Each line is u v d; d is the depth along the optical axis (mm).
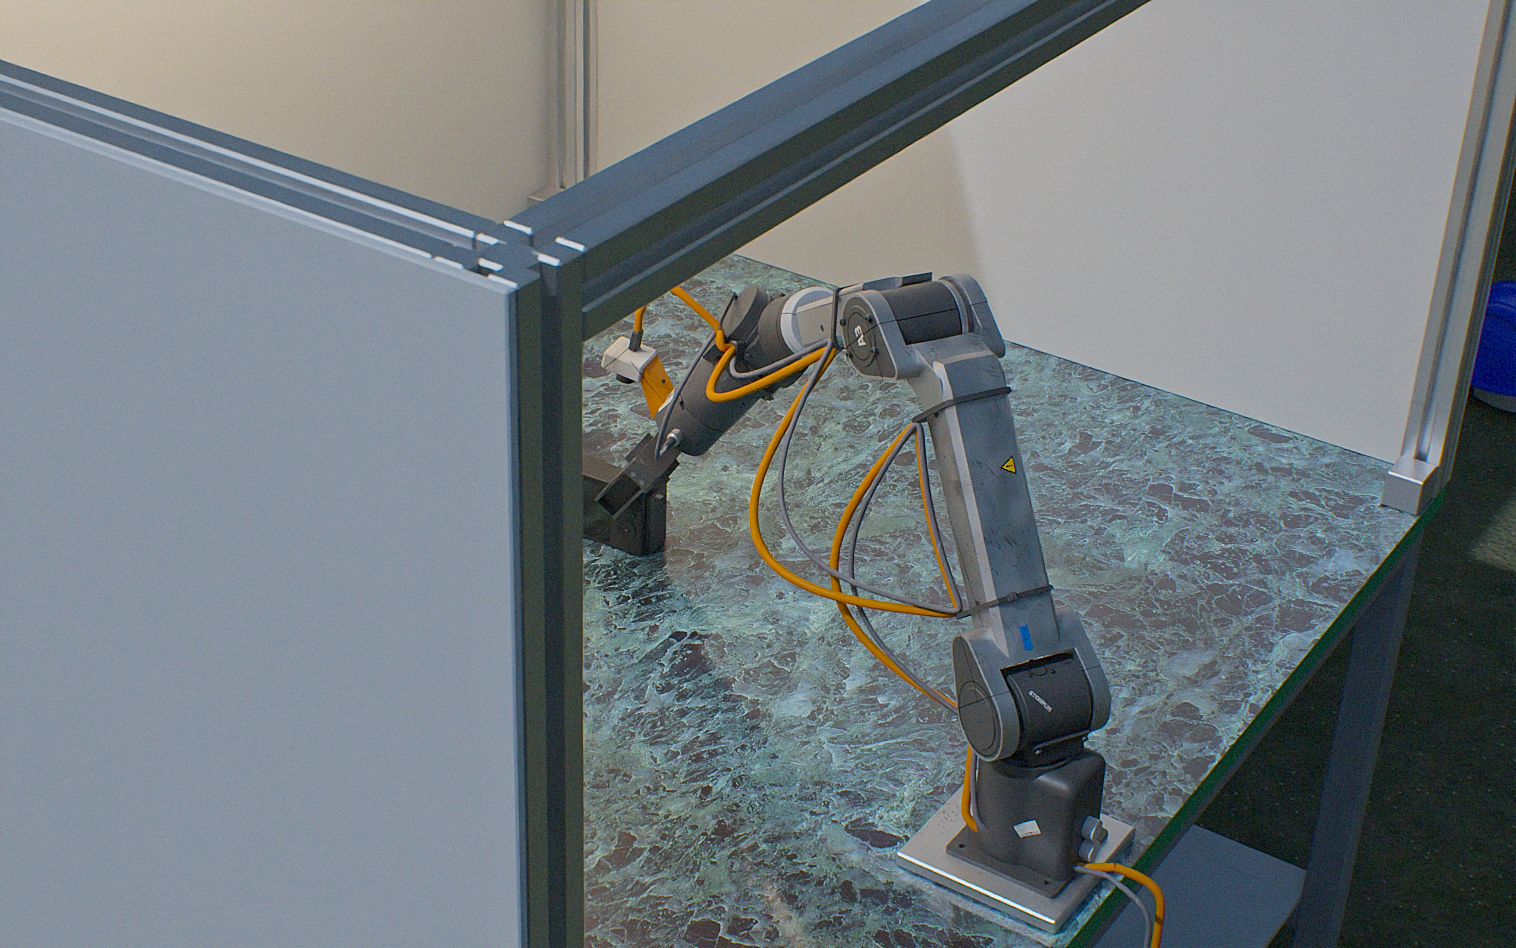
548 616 941
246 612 1001
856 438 2261
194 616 1024
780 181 992
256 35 2195
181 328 947
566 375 886
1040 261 2387
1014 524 1652
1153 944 1704
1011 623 1645
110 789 1120
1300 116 2163
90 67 2034
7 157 966
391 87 2383
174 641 1040
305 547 960
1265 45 2154
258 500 965
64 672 1101
